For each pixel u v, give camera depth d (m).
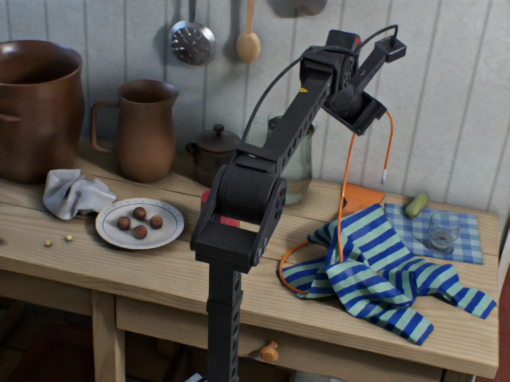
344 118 1.513
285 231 1.739
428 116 1.782
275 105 1.859
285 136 1.159
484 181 1.826
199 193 1.839
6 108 1.694
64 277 1.593
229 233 1.013
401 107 1.787
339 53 1.425
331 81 1.336
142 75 1.905
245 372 2.212
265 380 2.209
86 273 1.578
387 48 1.466
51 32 1.907
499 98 1.722
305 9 1.680
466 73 1.713
